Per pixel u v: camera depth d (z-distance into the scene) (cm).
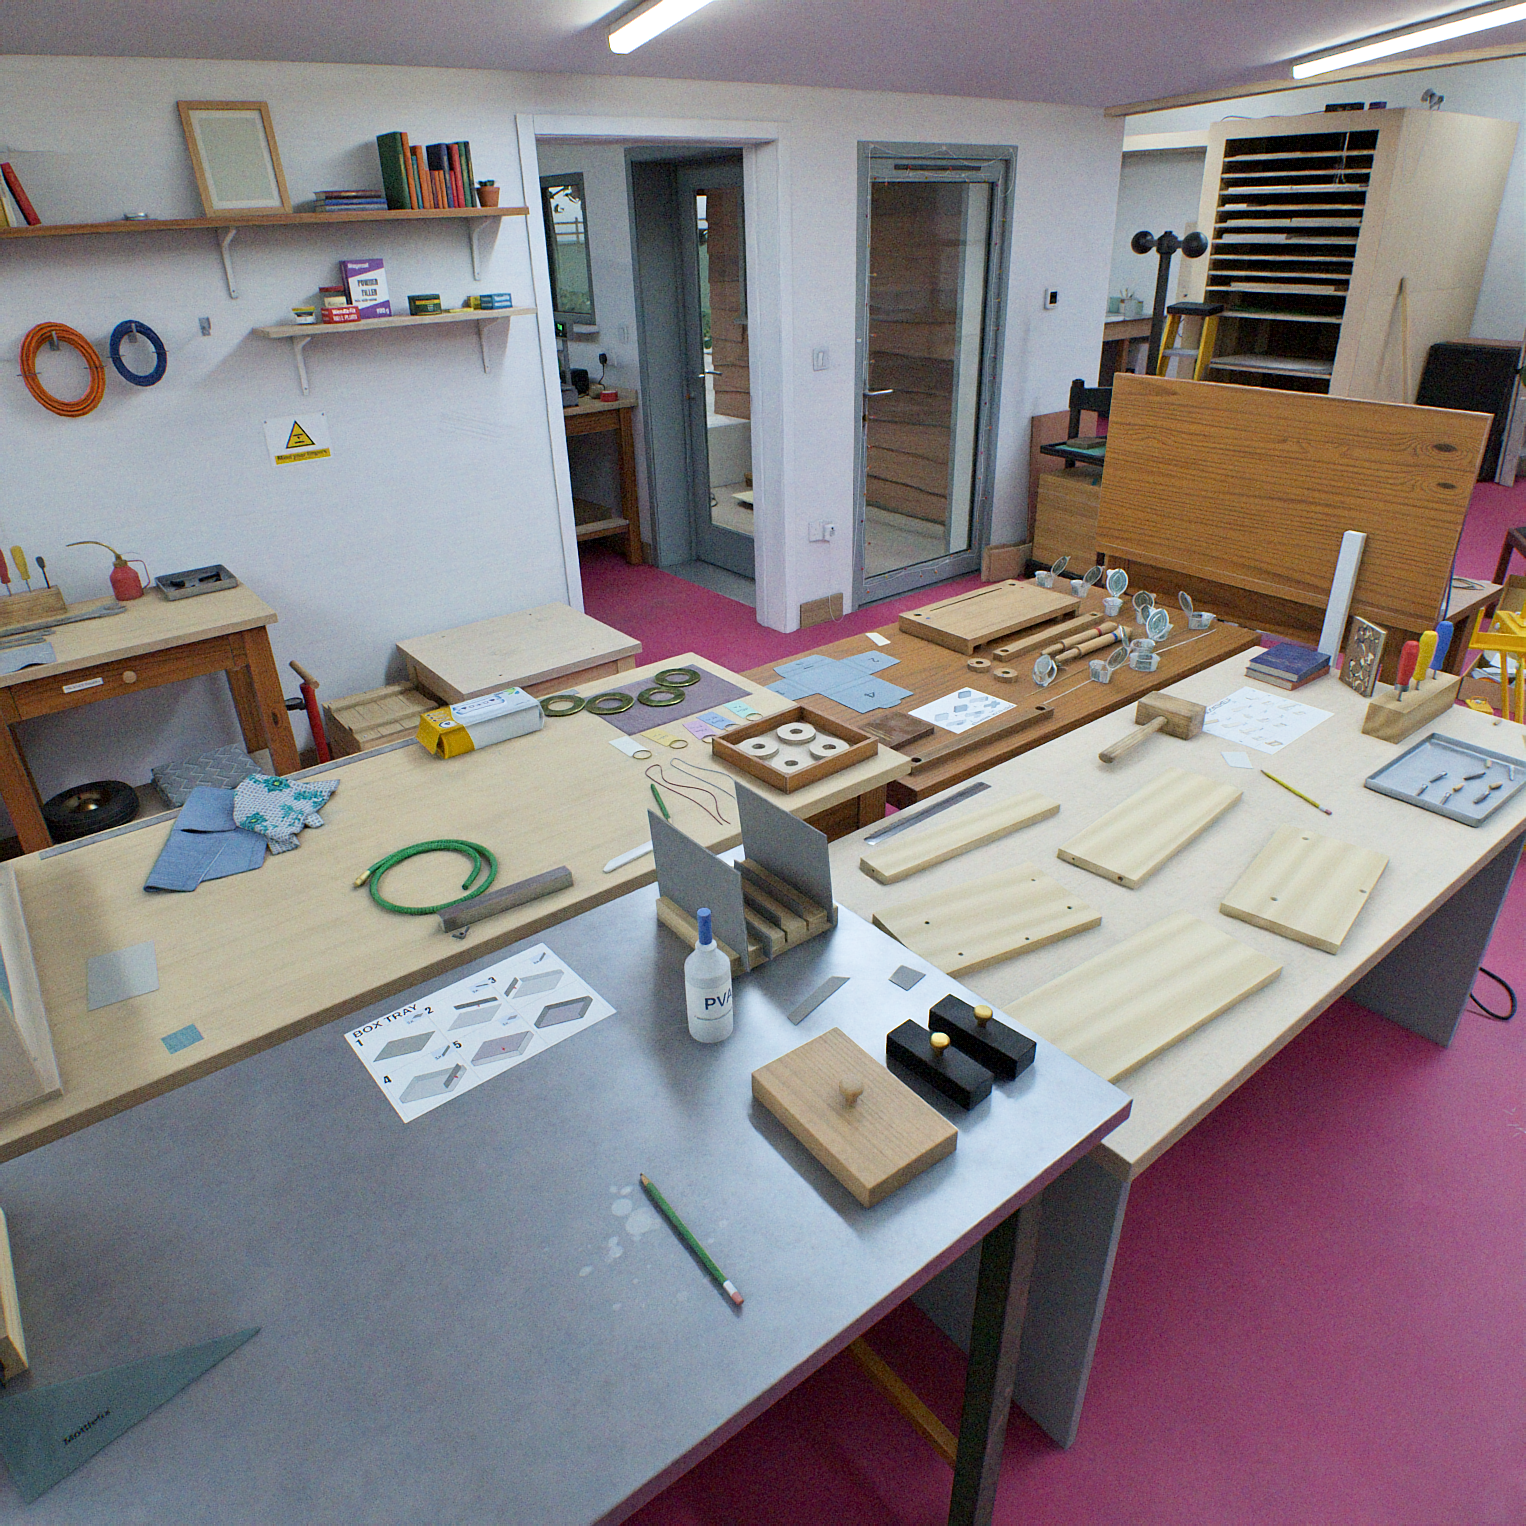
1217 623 268.7
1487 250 719.5
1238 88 477.7
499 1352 87.0
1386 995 242.5
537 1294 91.8
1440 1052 233.4
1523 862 299.7
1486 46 446.3
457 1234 97.6
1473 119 642.9
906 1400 150.7
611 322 548.8
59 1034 128.2
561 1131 108.7
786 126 392.4
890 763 186.0
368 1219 99.3
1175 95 484.6
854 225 429.5
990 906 158.9
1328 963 146.9
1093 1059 129.4
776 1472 159.0
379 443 343.9
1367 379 672.6
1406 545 230.8
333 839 168.5
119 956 142.0
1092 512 499.0
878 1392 169.8
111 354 285.4
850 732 191.8
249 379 313.4
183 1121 111.0
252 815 171.8
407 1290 92.4
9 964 138.7
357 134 307.5
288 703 326.1
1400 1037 238.3
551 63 325.8
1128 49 393.3
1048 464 557.0
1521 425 684.1
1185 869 169.2
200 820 173.1
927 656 254.2
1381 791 188.3
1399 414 223.7
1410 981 236.8
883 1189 99.0
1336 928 151.1
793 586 477.4
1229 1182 204.4
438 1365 86.1
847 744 189.5
